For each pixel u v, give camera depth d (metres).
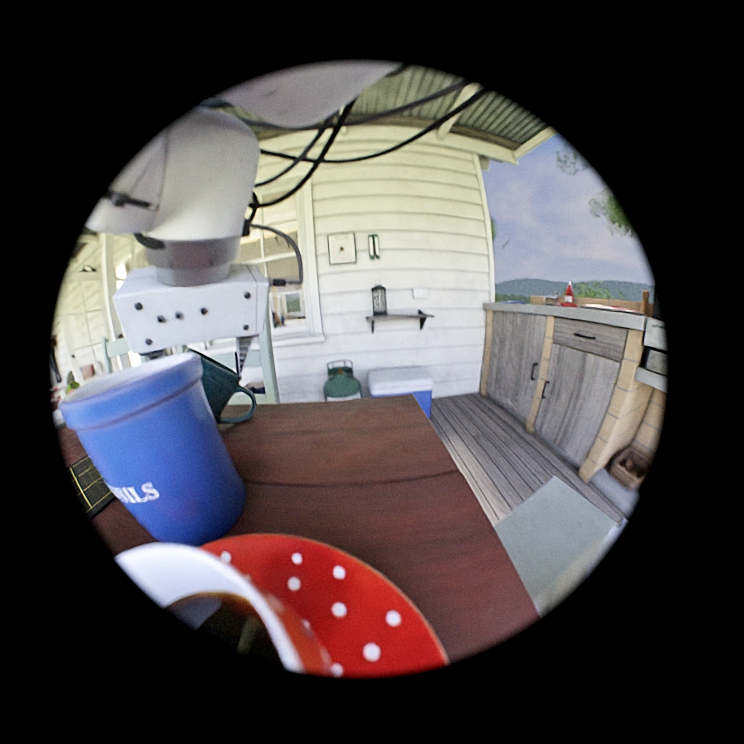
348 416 0.257
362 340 1.673
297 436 0.219
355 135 1.052
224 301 0.135
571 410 0.749
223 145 0.055
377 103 0.761
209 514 0.087
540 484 0.700
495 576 0.061
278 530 0.106
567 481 0.642
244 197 0.094
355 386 1.475
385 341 1.676
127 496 0.053
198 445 0.091
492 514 0.646
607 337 0.511
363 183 1.259
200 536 0.079
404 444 0.193
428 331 1.661
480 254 1.448
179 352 0.565
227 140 0.055
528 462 0.864
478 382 1.816
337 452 0.190
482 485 0.816
